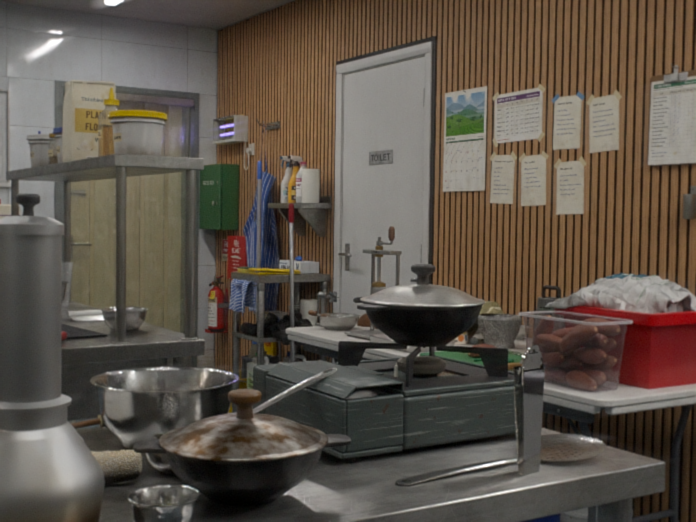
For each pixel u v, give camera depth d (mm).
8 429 871
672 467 2986
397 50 4713
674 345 2709
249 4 5807
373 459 1220
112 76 6222
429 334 1335
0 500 838
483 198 4182
